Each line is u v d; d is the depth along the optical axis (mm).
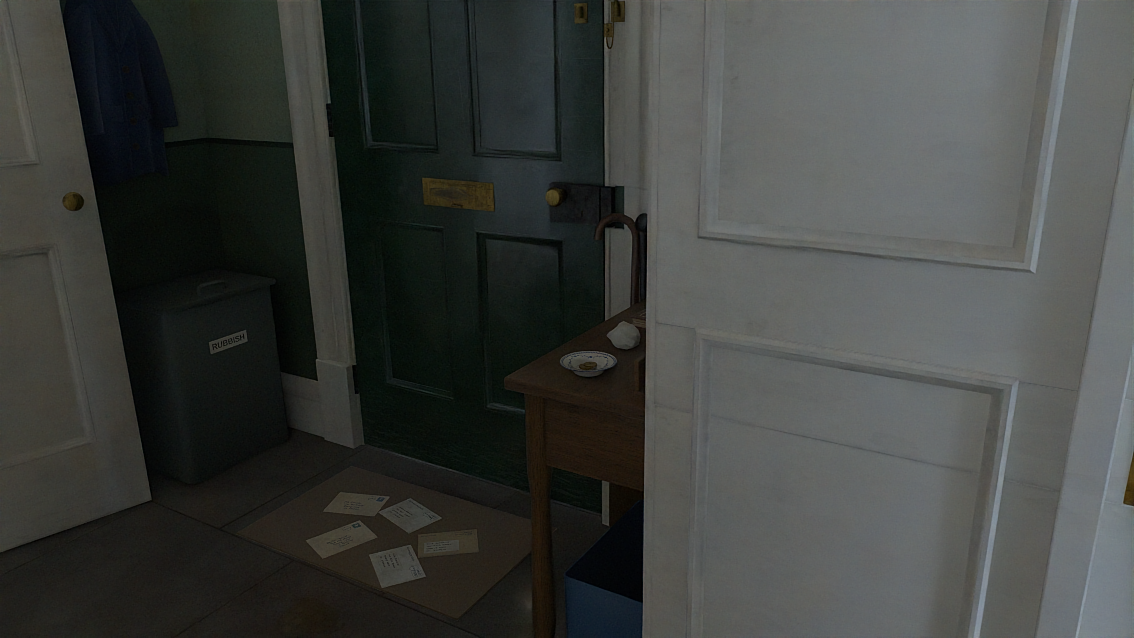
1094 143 707
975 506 839
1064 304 751
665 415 1000
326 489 2636
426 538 2359
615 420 1348
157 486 2687
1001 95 733
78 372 2377
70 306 2324
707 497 1000
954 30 738
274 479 2717
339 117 2584
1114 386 736
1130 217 697
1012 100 730
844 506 912
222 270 2942
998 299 778
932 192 783
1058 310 755
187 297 2627
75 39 2401
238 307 2727
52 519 2407
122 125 2573
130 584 2194
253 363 2810
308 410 3009
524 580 2180
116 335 2422
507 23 2204
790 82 822
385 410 2831
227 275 2876
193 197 2914
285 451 2905
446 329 2605
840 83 799
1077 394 755
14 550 2354
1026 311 768
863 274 835
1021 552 828
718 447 974
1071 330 753
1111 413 743
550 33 2147
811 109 819
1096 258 729
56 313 2315
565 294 2323
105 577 2225
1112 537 782
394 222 2579
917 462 858
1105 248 713
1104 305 724
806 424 910
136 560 2297
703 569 1029
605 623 1532
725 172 881
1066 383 767
